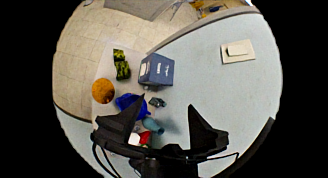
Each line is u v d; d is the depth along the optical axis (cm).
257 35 10.9
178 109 32.3
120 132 5.1
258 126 8.1
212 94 23.0
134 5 91.3
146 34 132.8
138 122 37.5
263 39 8.9
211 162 14.1
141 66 39.2
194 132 10.7
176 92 35.4
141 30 126.7
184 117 29.0
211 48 26.0
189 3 269.2
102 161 19.4
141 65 39.5
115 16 94.4
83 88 68.2
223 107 19.2
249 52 14.3
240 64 17.1
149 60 32.9
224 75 21.0
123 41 107.3
